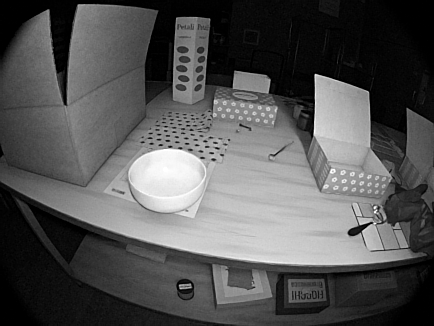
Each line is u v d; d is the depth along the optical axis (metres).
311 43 3.241
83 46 0.296
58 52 1.897
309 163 0.590
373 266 0.324
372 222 0.394
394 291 0.803
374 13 2.217
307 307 0.745
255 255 0.348
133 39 0.480
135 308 0.934
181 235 0.371
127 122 0.611
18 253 0.962
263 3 3.003
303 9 2.911
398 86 2.033
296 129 0.781
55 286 0.892
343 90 0.570
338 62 2.776
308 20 3.021
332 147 0.587
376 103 2.693
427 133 0.553
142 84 0.663
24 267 0.899
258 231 0.392
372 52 2.558
